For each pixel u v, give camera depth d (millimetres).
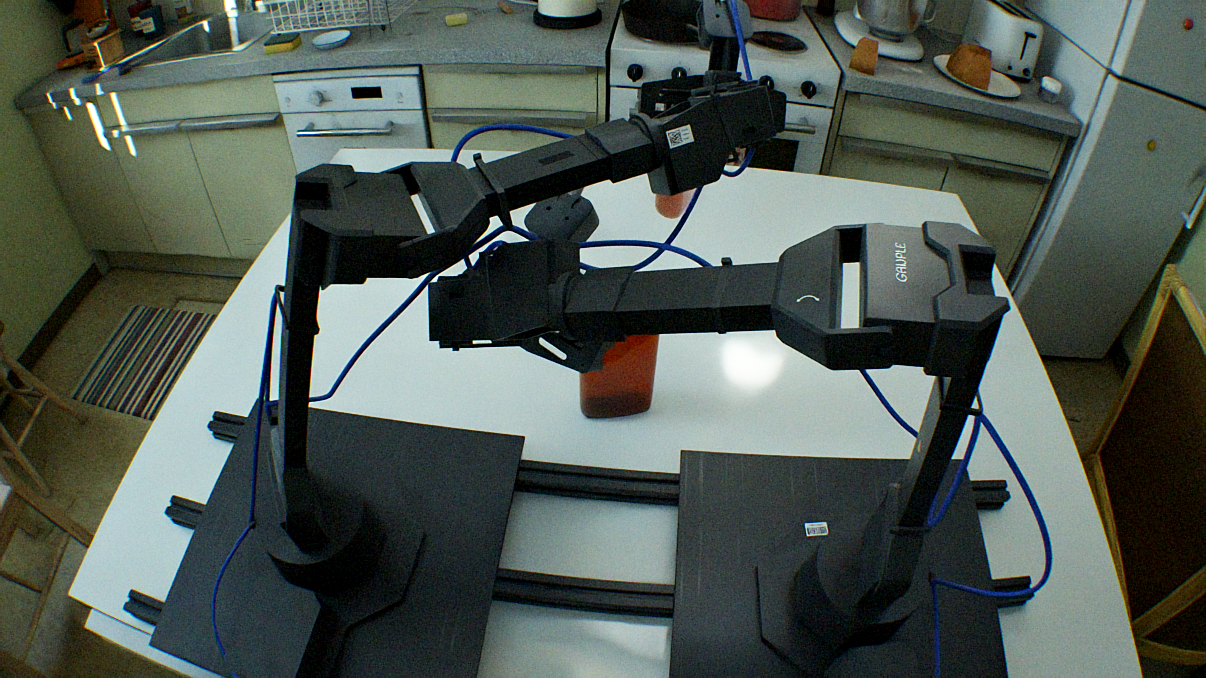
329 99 1584
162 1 1922
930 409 405
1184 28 1050
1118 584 598
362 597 591
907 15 1414
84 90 1543
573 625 625
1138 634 897
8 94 1532
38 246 1815
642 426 824
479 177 449
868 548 543
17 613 1123
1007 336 947
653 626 624
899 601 519
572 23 1524
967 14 1737
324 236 388
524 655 597
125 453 1585
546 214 527
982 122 1404
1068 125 1346
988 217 1630
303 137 1678
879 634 525
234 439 767
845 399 856
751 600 610
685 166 487
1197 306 925
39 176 1774
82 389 1747
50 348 1887
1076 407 1769
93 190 1886
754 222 1160
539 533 708
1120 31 1167
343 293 1003
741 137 500
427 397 852
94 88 1538
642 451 796
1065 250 1589
